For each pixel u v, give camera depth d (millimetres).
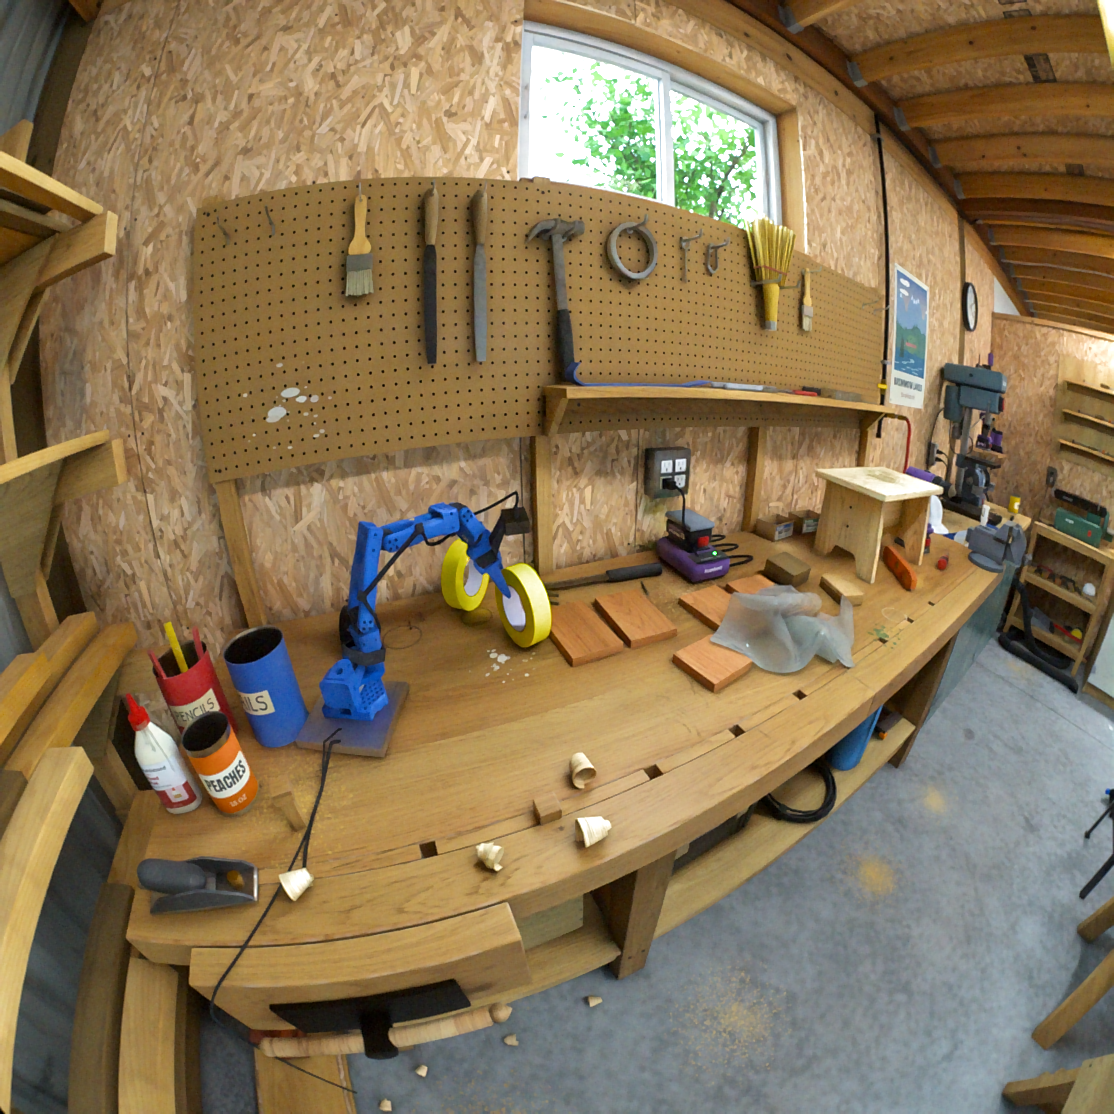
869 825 1223
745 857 1009
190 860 284
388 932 318
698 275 983
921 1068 409
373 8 475
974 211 1464
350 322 705
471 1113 510
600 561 1135
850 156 1119
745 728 589
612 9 669
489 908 356
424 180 667
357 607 606
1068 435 1695
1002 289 2149
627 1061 660
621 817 465
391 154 649
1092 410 1468
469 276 774
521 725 608
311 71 491
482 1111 519
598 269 878
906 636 763
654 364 1009
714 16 756
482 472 959
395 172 668
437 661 740
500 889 376
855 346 1324
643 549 1217
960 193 1433
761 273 1017
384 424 796
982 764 1304
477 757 547
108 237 304
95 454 396
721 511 1305
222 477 670
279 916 294
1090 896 508
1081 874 609
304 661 707
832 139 1064
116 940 244
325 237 626
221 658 678
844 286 1219
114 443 417
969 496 1905
